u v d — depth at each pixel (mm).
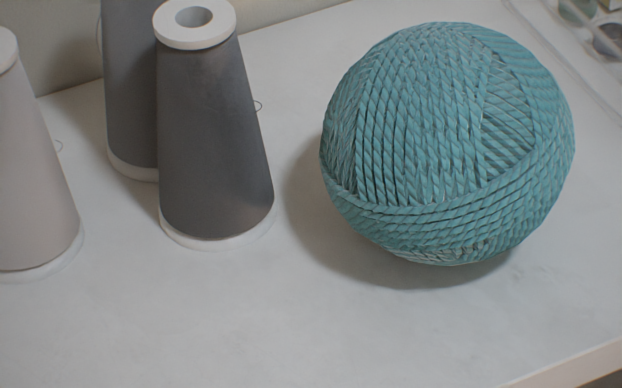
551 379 506
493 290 530
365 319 522
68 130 612
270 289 535
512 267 538
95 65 635
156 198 576
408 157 485
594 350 507
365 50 645
